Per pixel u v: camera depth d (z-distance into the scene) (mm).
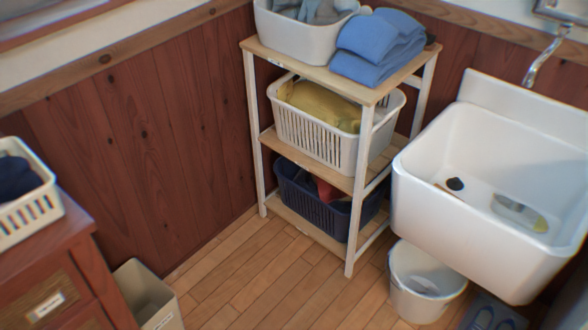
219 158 1722
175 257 1792
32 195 688
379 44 1176
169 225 1674
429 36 1369
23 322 785
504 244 1086
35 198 700
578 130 1241
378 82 1233
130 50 1204
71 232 739
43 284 779
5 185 731
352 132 1491
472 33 1321
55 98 1115
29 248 717
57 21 1007
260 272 1807
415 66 1315
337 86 1245
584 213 1100
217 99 1565
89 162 1277
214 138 1646
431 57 1374
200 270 1818
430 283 1757
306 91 1596
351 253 1665
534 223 1343
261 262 1842
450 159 1547
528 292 1142
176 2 1268
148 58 1271
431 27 1399
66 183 1250
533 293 1145
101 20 1124
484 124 1405
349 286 1756
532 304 1691
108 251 1493
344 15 1281
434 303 1493
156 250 1681
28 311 777
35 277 751
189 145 1561
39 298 788
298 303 1707
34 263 701
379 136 1496
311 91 1592
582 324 898
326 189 1777
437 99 1527
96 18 1112
